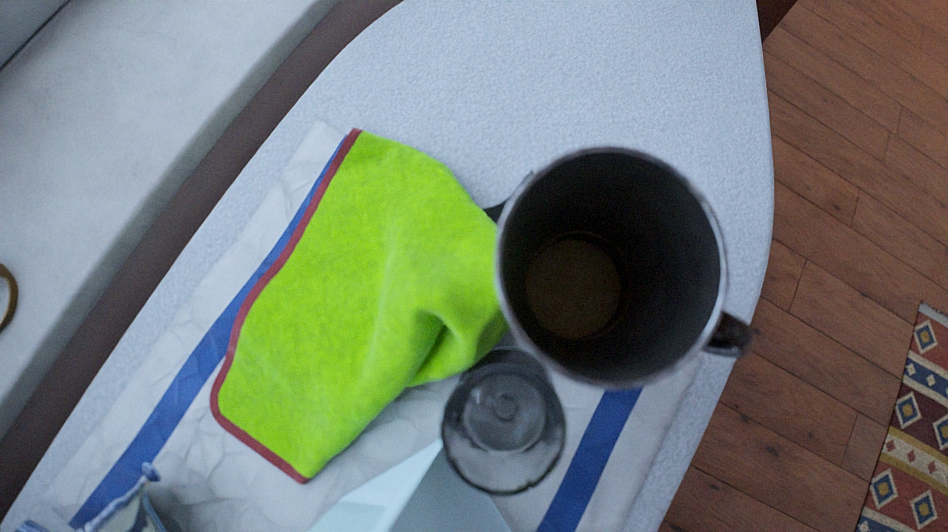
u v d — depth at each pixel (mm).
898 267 1237
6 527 190
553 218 241
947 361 1139
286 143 297
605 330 246
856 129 1396
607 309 270
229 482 220
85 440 216
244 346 239
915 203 1321
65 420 275
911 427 1065
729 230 303
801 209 1274
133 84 279
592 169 201
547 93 327
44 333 216
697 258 193
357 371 236
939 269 1247
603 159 189
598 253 281
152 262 306
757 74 351
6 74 272
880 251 1250
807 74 1453
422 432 243
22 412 236
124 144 263
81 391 281
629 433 252
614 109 327
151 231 293
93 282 237
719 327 170
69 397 272
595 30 351
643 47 349
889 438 1052
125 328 304
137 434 221
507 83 327
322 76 318
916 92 1488
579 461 245
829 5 1589
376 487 218
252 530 212
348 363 238
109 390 228
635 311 238
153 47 291
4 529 190
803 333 1146
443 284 235
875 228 1276
